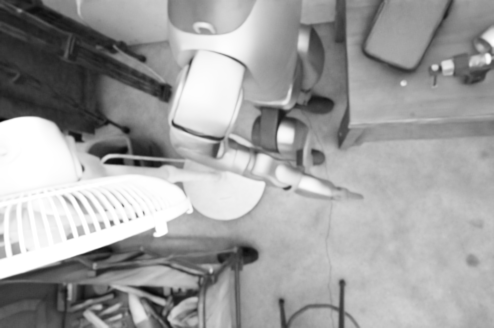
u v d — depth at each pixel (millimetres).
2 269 295
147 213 405
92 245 338
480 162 1286
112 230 357
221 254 1326
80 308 1259
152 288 1280
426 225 1313
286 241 1425
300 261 1408
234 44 339
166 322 1260
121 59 1647
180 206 475
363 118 521
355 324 1161
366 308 1341
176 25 347
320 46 816
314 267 1394
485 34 465
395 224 1337
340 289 1288
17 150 440
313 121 1431
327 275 1381
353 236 1369
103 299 1276
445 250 1293
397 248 1330
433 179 1317
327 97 1424
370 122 519
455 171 1302
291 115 1452
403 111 509
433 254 1301
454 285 1279
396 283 1323
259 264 1443
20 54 1157
